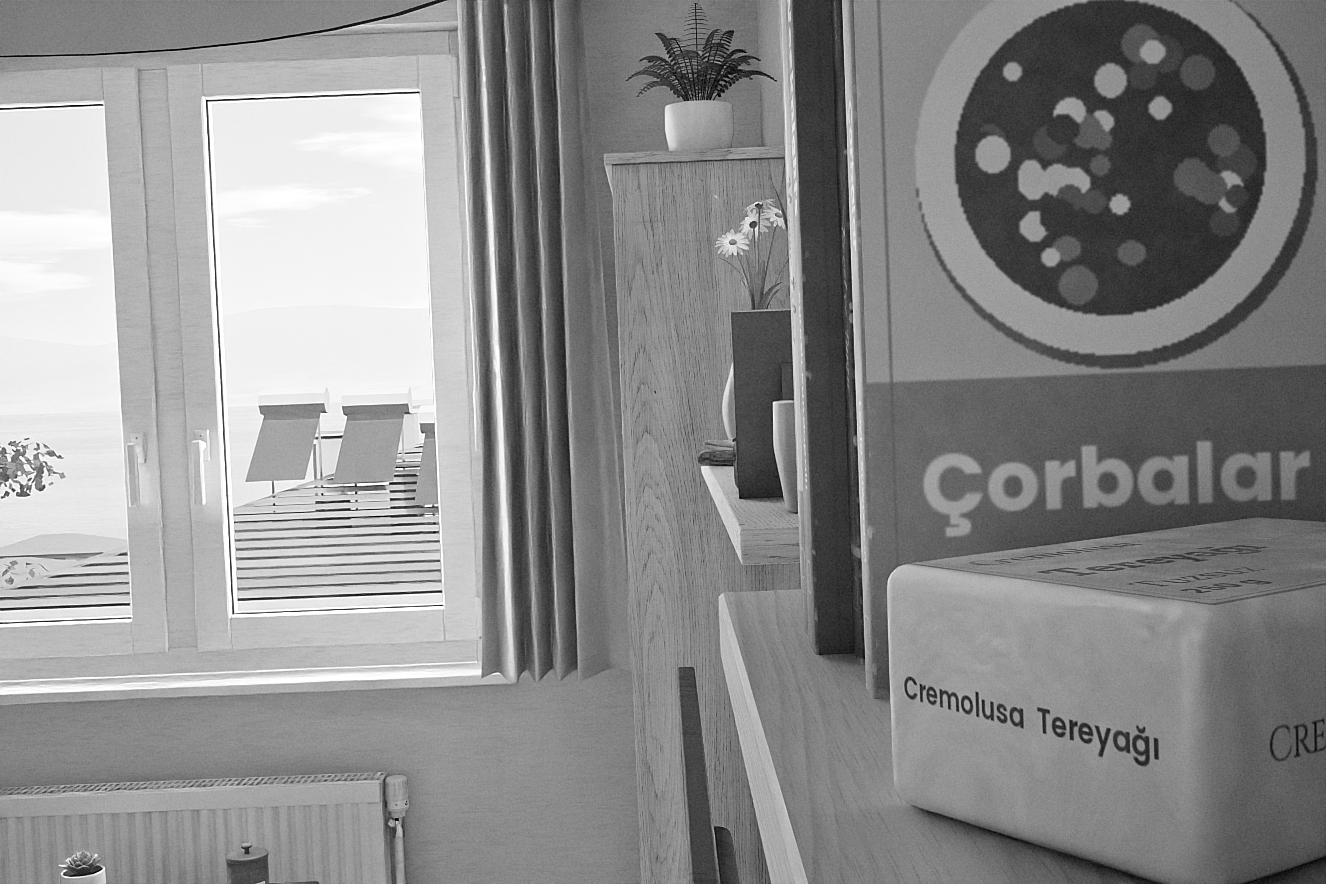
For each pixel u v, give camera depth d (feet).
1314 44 1.088
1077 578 0.751
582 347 10.268
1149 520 1.101
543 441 10.516
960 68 1.087
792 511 4.283
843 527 1.280
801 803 0.849
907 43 1.086
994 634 0.755
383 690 10.861
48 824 10.555
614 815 10.905
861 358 1.098
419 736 10.876
